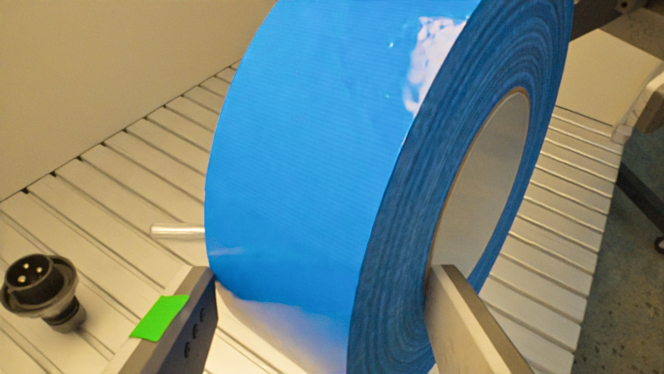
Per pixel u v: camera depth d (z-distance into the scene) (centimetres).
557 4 13.3
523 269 62.2
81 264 57.7
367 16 9.3
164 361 8.4
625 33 20.8
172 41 78.2
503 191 17.9
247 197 10.1
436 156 9.6
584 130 87.0
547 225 68.4
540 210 70.6
